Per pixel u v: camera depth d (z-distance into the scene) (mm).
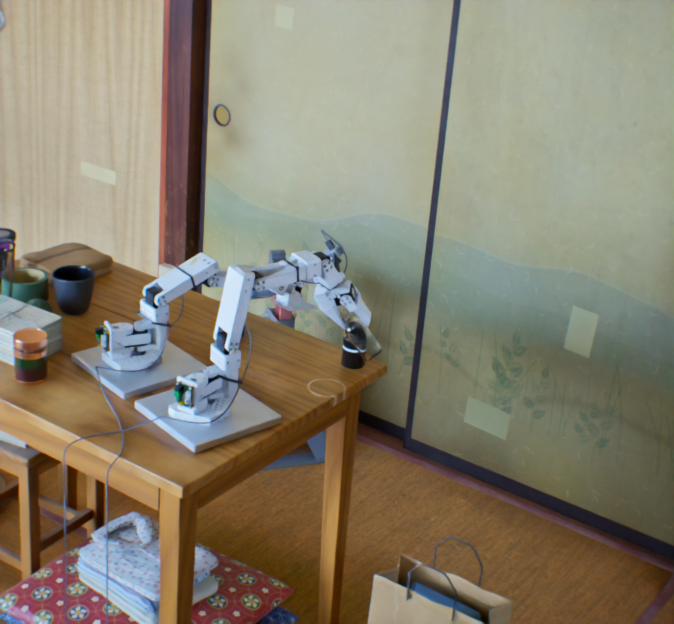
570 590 2968
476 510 3256
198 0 3476
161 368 2307
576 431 3170
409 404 3462
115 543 2547
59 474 3047
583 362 3098
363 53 3248
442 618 2380
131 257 3937
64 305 2507
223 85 3559
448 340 3320
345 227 3454
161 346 2322
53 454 2204
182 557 2096
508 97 3000
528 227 3075
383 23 3185
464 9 2998
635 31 2766
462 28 3017
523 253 3106
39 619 2486
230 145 3611
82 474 3273
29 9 3874
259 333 2512
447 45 3095
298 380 2338
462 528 3174
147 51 3635
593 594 2961
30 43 3917
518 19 2923
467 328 3272
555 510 3280
